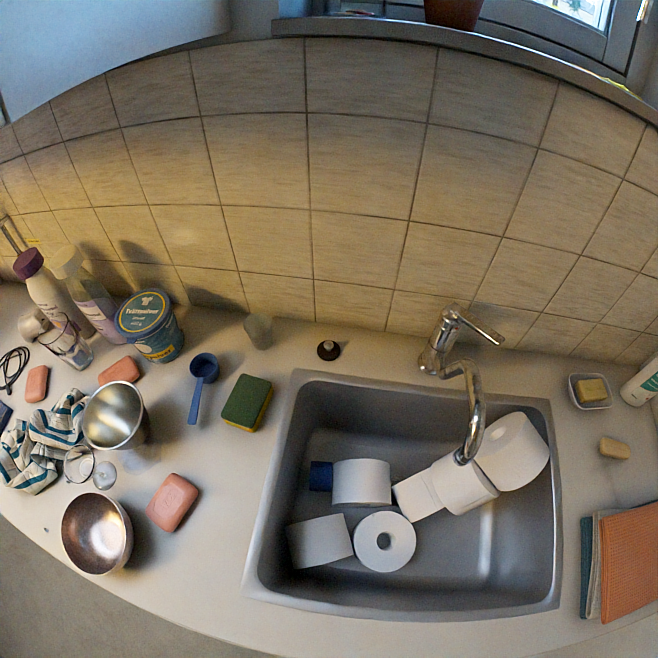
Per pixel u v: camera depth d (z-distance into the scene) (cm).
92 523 41.6
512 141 32.7
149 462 50.6
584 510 43.1
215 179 45.0
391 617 36.2
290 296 64.3
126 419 53.5
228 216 50.5
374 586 56.5
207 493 48.1
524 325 58.5
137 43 16.0
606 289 46.3
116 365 59.7
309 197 45.6
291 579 52.3
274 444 53.6
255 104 35.1
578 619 30.3
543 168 34.2
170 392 59.3
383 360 63.9
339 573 59.9
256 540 43.7
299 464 72.4
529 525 50.1
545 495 48.4
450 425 69.1
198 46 29.4
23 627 67.0
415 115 33.3
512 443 48.4
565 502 44.7
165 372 62.0
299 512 68.4
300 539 55.2
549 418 54.9
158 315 55.9
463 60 26.7
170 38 19.2
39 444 45.3
